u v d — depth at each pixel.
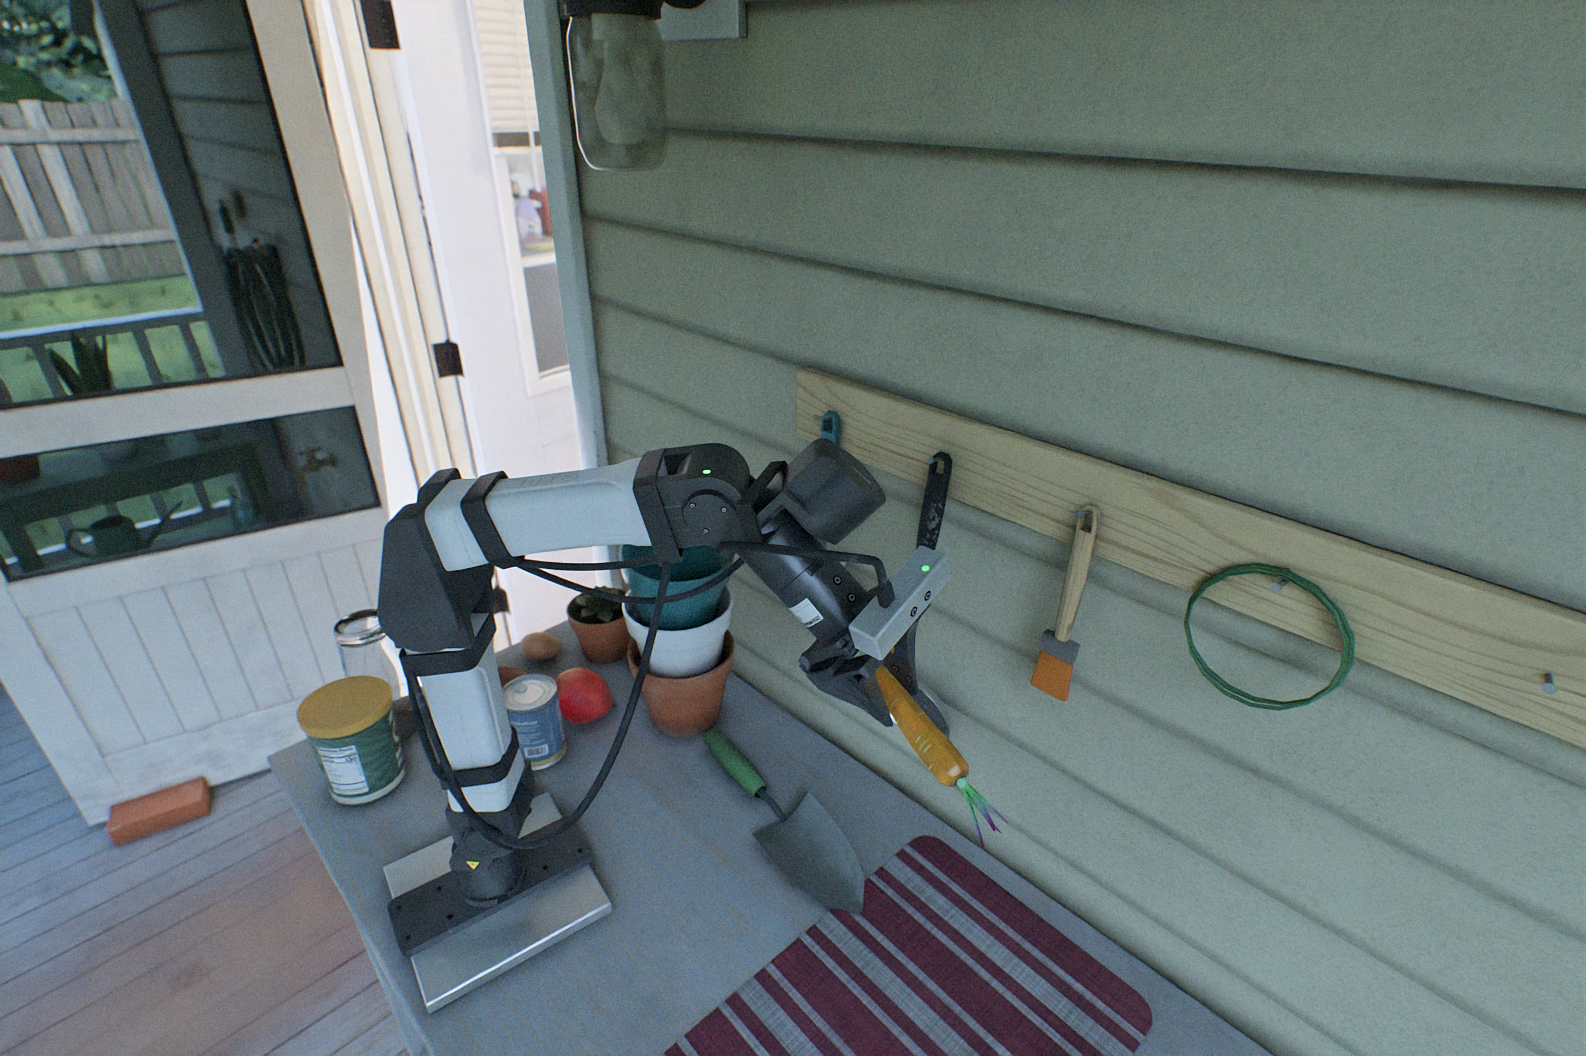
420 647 0.637
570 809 0.956
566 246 1.112
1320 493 0.559
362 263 1.808
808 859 0.895
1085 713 0.780
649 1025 0.736
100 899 1.802
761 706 1.123
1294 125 0.499
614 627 1.156
